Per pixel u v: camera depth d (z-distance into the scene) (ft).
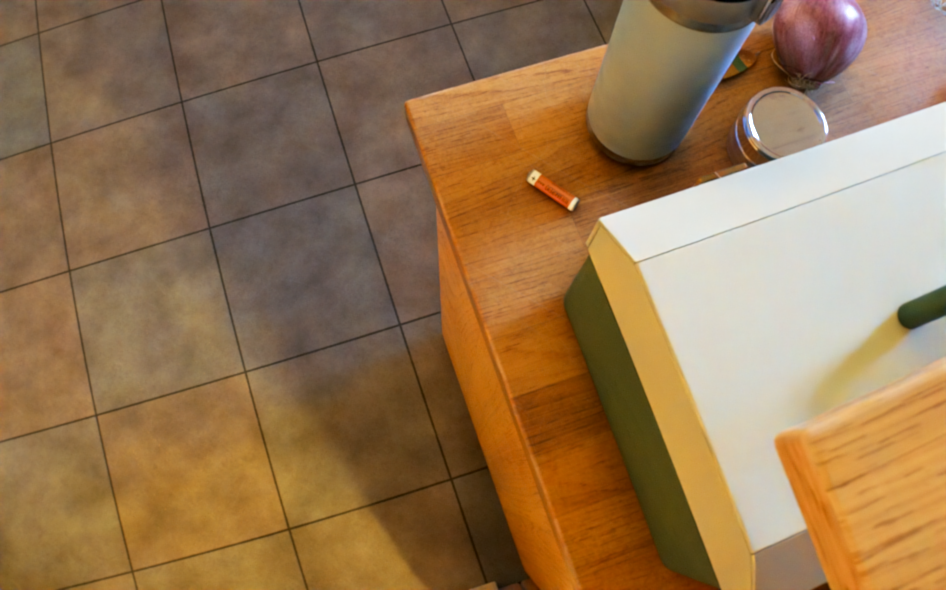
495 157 2.016
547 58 5.516
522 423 1.773
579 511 1.697
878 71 2.121
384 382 4.689
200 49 5.546
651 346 1.280
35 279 4.907
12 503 4.372
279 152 5.245
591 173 2.001
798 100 1.904
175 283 4.908
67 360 4.713
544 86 2.093
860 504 0.491
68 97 5.407
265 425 4.587
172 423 4.582
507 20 5.632
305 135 5.292
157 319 4.820
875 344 1.182
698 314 1.203
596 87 1.869
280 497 4.431
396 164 5.214
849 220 1.261
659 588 1.631
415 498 4.436
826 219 1.261
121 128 5.314
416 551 4.323
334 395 4.658
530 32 5.595
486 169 2.004
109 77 5.465
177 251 4.987
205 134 5.295
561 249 1.926
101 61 5.515
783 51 2.007
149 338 4.774
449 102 2.074
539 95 2.083
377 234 5.035
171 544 4.314
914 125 1.407
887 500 0.491
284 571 4.272
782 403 1.150
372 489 4.454
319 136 5.289
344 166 5.208
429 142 2.031
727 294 1.215
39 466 4.462
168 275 4.927
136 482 4.445
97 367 4.700
